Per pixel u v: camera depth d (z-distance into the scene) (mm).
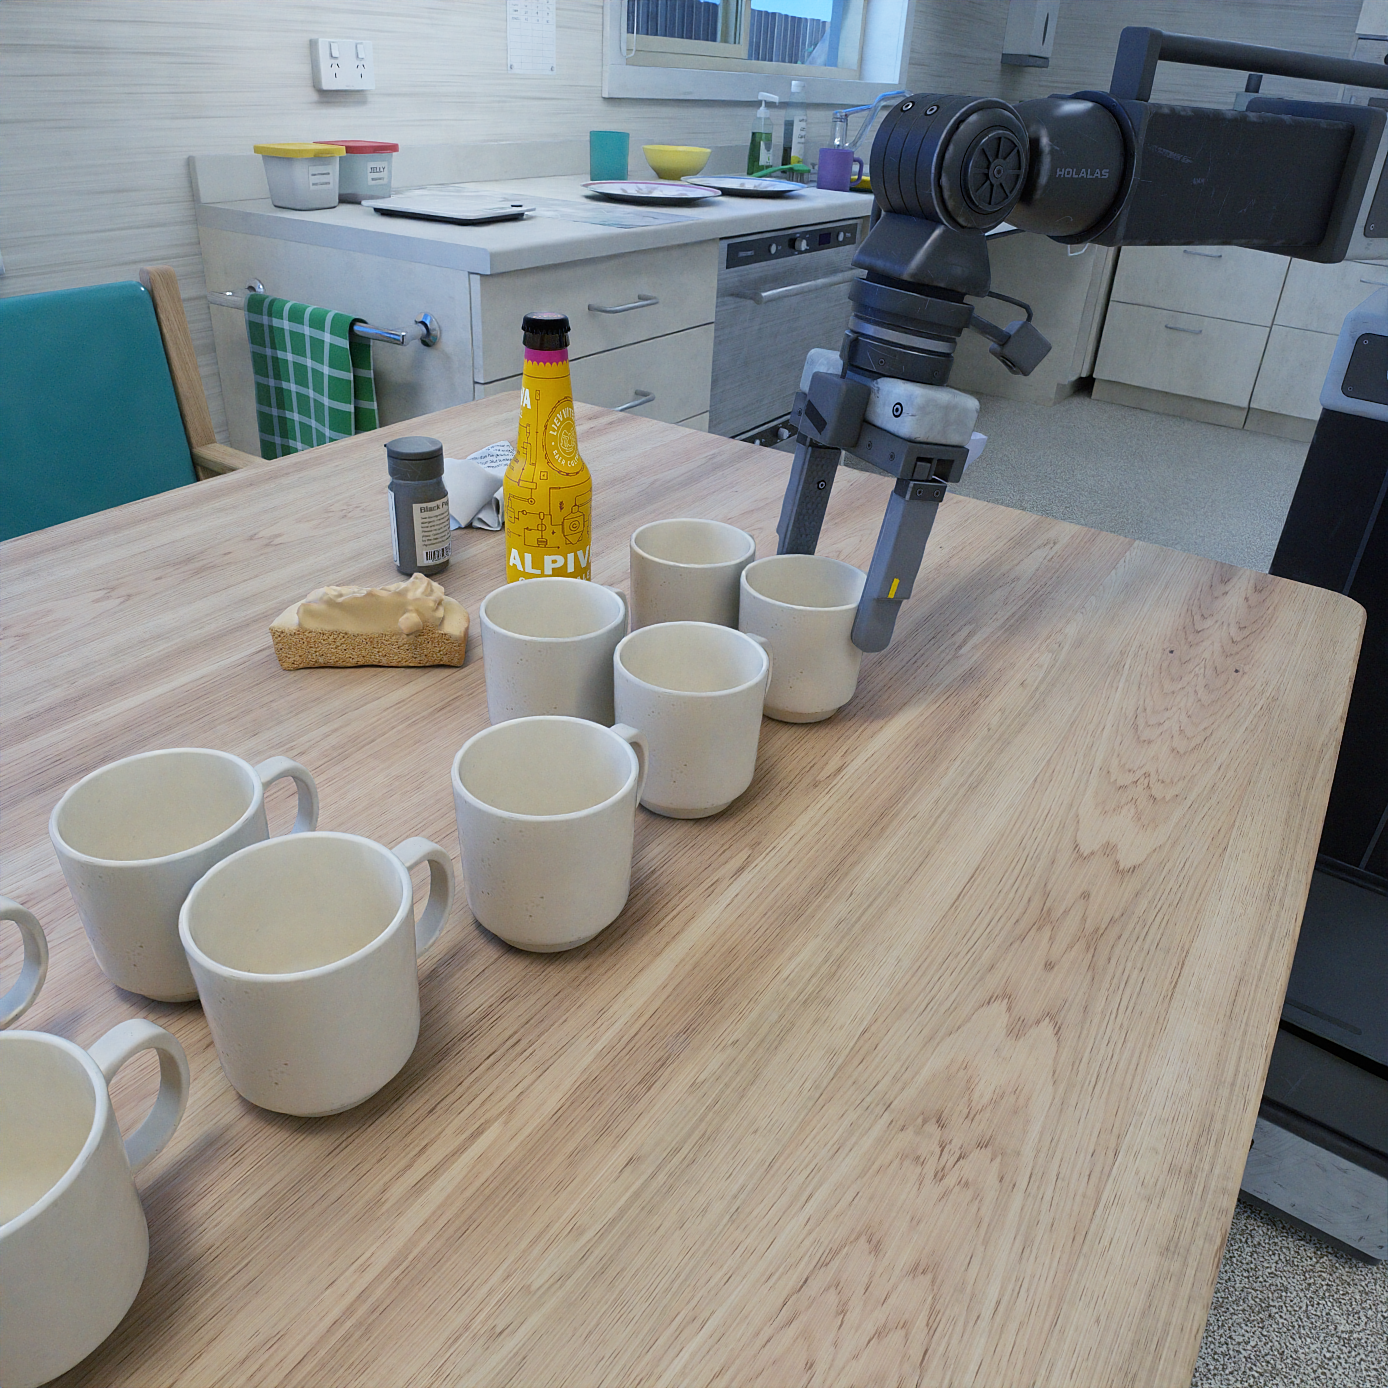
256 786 450
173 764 471
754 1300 359
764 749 653
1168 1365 345
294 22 1696
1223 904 550
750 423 2173
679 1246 374
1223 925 536
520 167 2190
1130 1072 452
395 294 1498
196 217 1663
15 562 823
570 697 598
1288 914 545
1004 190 555
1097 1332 354
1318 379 3991
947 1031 467
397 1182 389
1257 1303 1141
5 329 1141
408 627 685
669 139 2603
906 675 743
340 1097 396
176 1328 338
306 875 432
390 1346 338
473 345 1459
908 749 662
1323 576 1246
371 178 1703
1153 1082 448
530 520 649
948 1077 445
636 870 549
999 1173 406
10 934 483
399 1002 400
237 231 1624
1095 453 3832
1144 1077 450
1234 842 597
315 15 1722
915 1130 422
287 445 1635
